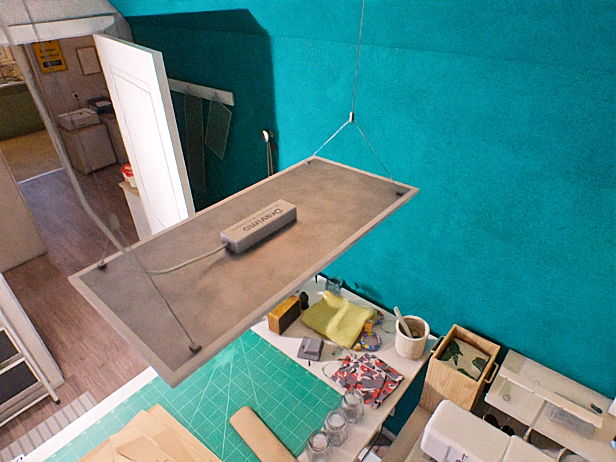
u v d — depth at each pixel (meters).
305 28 1.342
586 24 0.808
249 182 2.025
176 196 1.826
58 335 2.909
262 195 0.825
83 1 1.912
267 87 1.633
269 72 1.587
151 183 2.182
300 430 1.245
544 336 1.288
